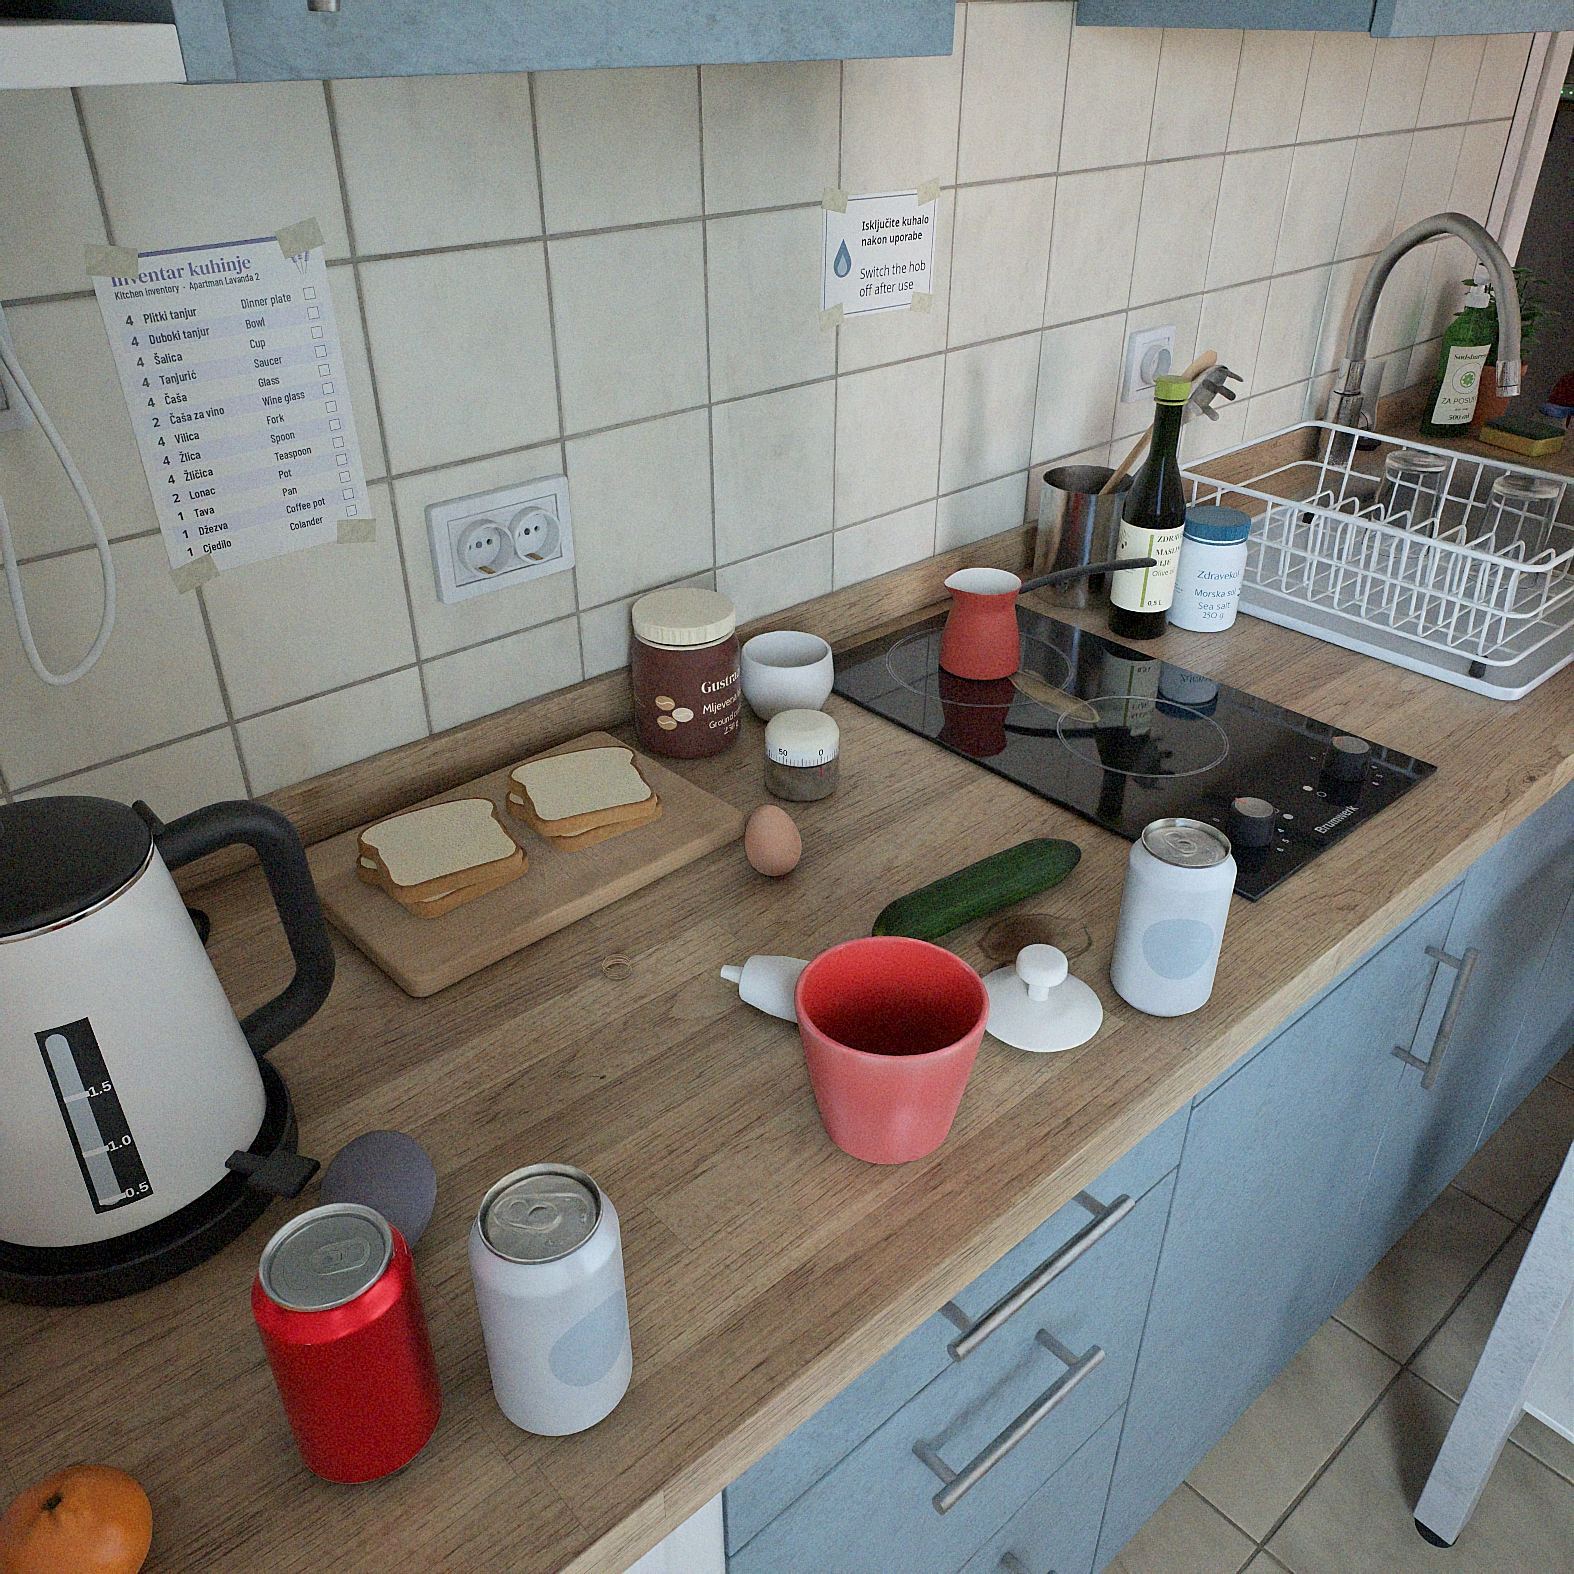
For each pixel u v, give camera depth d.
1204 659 1.328
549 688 1.156
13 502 0.818
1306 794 1.093
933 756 1.159
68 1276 0.662
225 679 0.956
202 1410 0.624
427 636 1.053
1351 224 1.757
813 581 1.328
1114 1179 0.928
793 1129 0.778
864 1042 0.805
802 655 1.246
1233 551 1.339
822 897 0.978
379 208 0.898
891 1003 0.795
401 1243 0.569
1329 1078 1.190
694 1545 0.657
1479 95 1.853
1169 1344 1.178
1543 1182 1.904
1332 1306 1.575
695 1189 0.739
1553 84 1.964
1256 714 1.214
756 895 0.980
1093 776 1.118
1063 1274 0.933
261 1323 0.539
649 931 0.942
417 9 0.562
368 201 0.891
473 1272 0.567
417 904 0.919
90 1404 0.626
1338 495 1.795
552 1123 0.782
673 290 1.082
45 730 0.884
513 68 0.599
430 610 1.046
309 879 0.742
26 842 0.637
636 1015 0.865
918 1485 0.904
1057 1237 0.898
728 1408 0.625
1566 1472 1.531
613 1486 0.592
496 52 0.591
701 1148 0.766
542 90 0.942
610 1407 0.611
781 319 1.170
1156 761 1.139
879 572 1.391
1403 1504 1.498
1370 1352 1.666
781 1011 0.842
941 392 1.347
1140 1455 1.258
